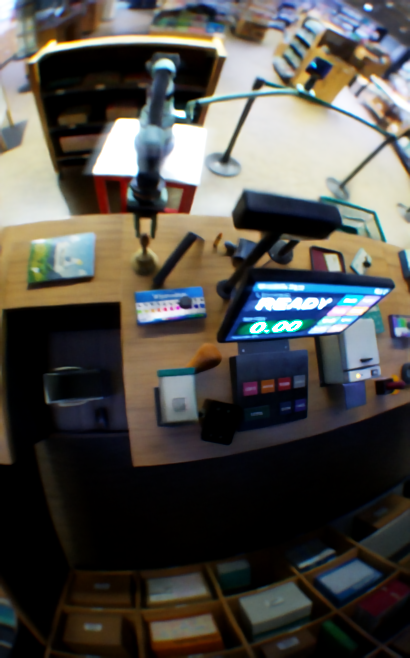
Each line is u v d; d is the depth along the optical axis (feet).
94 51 2.435
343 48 6.052
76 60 2.498
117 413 3.226
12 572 1.554
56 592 2.244
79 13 4.033
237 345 2.482
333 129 8.971
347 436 6.024
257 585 4.246
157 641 1.888
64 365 3.146
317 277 1.413
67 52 2.214
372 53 11.226
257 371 2.305
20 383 2.239
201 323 2.439
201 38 5.589
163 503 4.609
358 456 6.014
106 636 1.692
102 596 2.748
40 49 3.906
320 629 1.927
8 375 1.993
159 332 2.321
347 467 5.865
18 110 5.213
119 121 2.789
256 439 2.362
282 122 7.978
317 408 2.593
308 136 8.184
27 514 2.709
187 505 4.724
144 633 1.999
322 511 5.448
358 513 5.292
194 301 2.379
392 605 1.797
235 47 9.446
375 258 3.307
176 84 3.380
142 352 2.248
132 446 2.062
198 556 4.479
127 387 2.155
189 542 4.523
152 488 4.628
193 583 3.598
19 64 5.528
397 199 9.046
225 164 6.464
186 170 2.869
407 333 3.098
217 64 2.951
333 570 3.426
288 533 5.110
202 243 2.602
